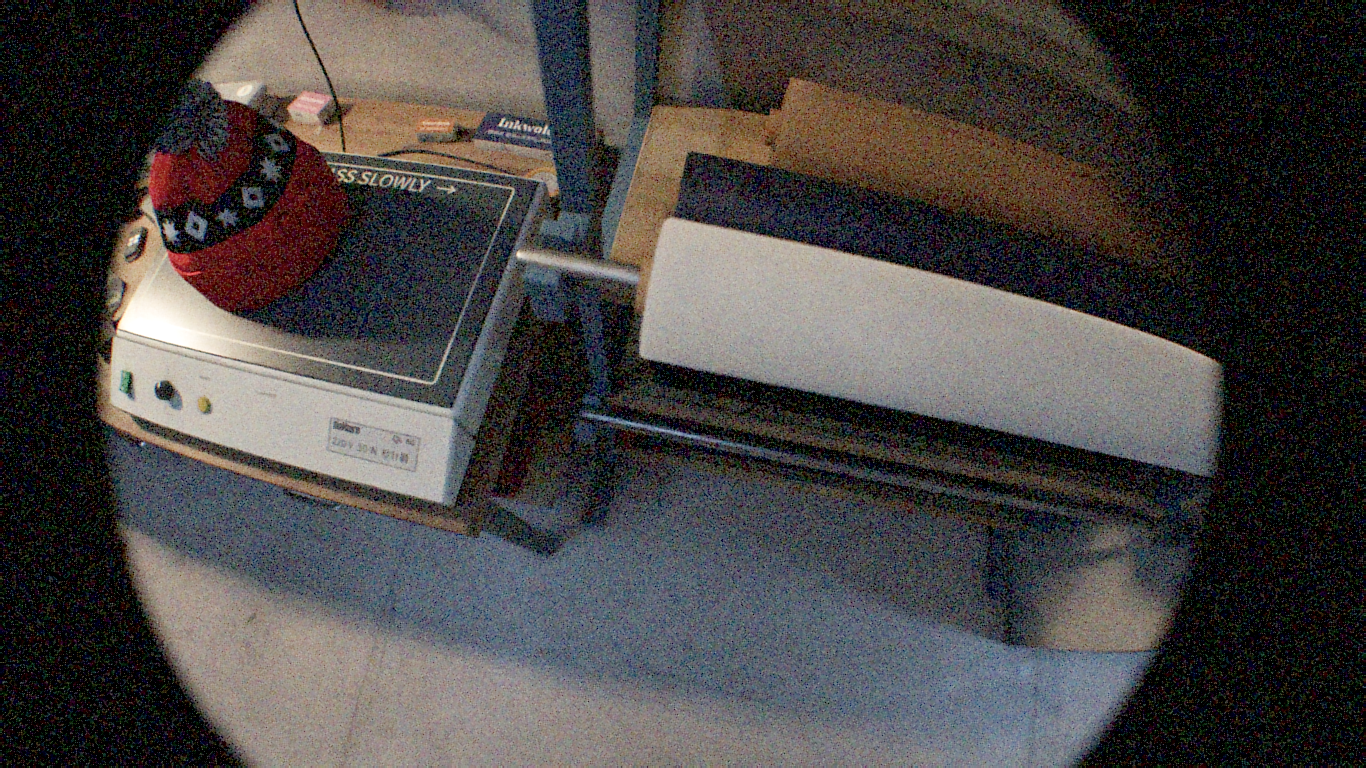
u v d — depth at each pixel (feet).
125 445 4.223
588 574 4.159
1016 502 2.498
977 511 4.034
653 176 2.102
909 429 2.784
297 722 3.510
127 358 1.658
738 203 1.607
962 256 1.597
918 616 4.172
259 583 3.903
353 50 2.353
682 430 2.529
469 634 3.911
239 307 1.682
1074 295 1.595
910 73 2.009
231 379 1.646
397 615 3.919
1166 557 2.710
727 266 1.183
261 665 3.648
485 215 1.944
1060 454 2.731
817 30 1.934
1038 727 3.813
